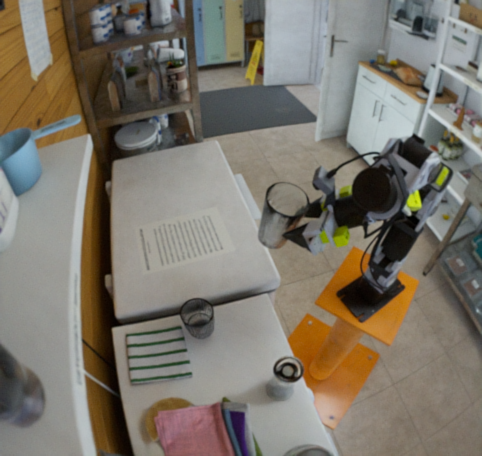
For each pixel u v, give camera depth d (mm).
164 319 815
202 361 730
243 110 3472
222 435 562
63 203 311
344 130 3049
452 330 1545
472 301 1477
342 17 2174
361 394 1348
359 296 885
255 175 2626
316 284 1869
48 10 717
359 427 1212
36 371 177
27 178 320
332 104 2778
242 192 1212
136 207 1132
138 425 591
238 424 565
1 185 258
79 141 405
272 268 939
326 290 918
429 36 1901
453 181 1773
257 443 553
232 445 547
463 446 978
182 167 1301
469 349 1426
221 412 603
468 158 1931
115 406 729
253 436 563
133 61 1887
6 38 454
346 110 2889
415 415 1204
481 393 1191
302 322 1675
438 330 1562
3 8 393
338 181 2572
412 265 1934
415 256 1987
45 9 683
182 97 1376
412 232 670
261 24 4434
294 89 3961
